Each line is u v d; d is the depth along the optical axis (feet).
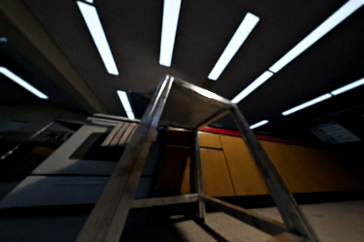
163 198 1.466
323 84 7.177
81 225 1.323
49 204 1.611
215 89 7.916
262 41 4.916
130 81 7.423
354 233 1.333
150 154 2.637
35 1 3.925
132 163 0.489
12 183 4.072
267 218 0.904
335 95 8.142
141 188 2.091
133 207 1.267
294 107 9.791
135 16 4.234
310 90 7.731
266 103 9.348
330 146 5.039
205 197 1.560
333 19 4.159
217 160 2.523
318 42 4.893
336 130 8.796
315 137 9.903
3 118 8.788
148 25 4.486
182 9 4.008
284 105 9.548
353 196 3.218
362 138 7.591
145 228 1.301
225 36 4.776
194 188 1.924
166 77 1.276
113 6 3.988
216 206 1.332
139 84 7.665
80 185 1.864
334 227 1.468
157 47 5.292
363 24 4.260
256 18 4.197
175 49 5.352
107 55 5.759
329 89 7.585
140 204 1.314
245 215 1.007
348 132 8.206
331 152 4.610
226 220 1.576
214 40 4.935
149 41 5.052
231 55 5.568
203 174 2.168
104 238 0.307
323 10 3.927
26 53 4.918
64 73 6.055
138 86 7.855
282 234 0.677
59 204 1.639
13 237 1.068
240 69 6.301
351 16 4.053
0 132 4.917
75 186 1.837
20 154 4.566
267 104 9.481
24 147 4.778
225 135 3.300
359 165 4.499
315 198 2.743
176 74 6.771
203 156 2.488
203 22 4.345
